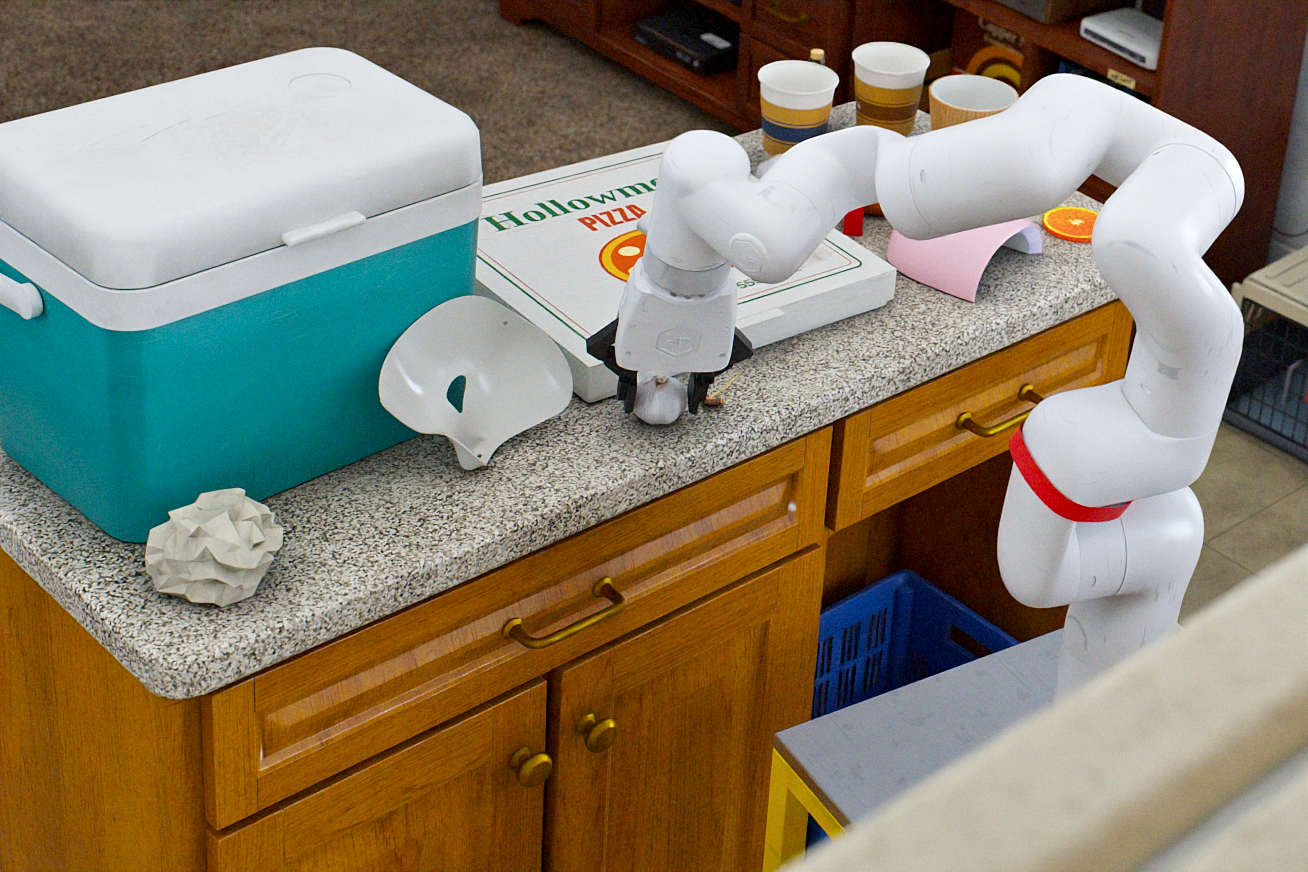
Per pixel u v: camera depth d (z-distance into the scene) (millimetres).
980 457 2472
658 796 2253
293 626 1781
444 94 4755
